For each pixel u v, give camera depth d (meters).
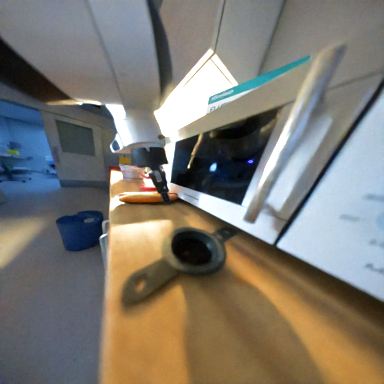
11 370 0.358
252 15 0.326
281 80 0.108
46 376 0.355
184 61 0.395
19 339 0.420
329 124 0.086
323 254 0.093
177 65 0.434
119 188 0.369
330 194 0.088
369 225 0.075
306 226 0.100
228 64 0.344
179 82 0.430
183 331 0.056
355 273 0.081
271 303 0.073
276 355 0.052
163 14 0.499
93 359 0.396
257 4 0.321
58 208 1.529
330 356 0.053
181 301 0.069
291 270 0.104
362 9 0.267
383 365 0.052
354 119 0.078
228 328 0.059
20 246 0.837
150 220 0.170
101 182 3.063
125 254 0.100
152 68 0.102
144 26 0.083
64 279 0.645
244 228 0.149
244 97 0.138
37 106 1.994
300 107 0.070
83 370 0.373
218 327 0.059
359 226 0.078
